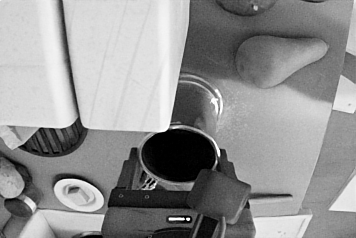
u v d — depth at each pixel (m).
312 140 0.396
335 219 1.852
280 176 0.437
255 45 0.274
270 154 0.413
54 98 0.076
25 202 0.445
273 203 0.474
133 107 0.078
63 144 0.427
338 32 0.307
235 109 0.375
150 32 0.066
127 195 0.205
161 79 0.073
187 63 0.344
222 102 0.366
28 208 0.446
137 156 0.268
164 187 0.456
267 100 0.365
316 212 1.807
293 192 0.457
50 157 0.445
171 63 0.080
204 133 0.249
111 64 0.072
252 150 0.411
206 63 0.342
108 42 0.068
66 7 0.064
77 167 0.452
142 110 0.079
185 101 0.297
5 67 0.072
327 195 1.708
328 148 1.494
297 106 0.366
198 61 0.341
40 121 0.081
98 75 0.073
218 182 0.124
